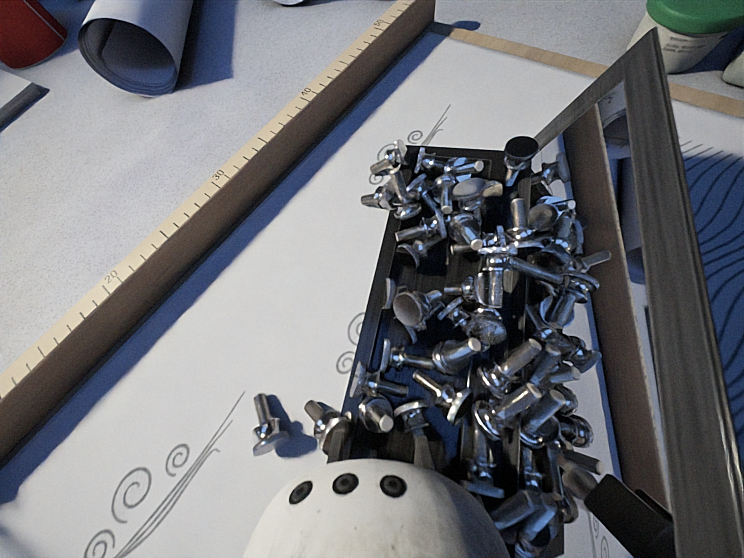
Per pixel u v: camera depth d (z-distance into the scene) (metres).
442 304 0.160
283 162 0.221
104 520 0.152
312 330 0.174
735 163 0.175
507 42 0.248
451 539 0.061
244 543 0.139
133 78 0.311
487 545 0.064
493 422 0.123
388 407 0.139
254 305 0.187
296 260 0.195
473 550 0.061
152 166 0.273
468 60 0.246
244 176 0.199
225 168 0.197
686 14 0.190
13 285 0.241
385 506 0.065
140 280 0.180
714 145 0.182
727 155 0.178
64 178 0.286
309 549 0.058
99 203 0.264
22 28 0.360
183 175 0.262
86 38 0.270
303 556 0.057
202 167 0.262
